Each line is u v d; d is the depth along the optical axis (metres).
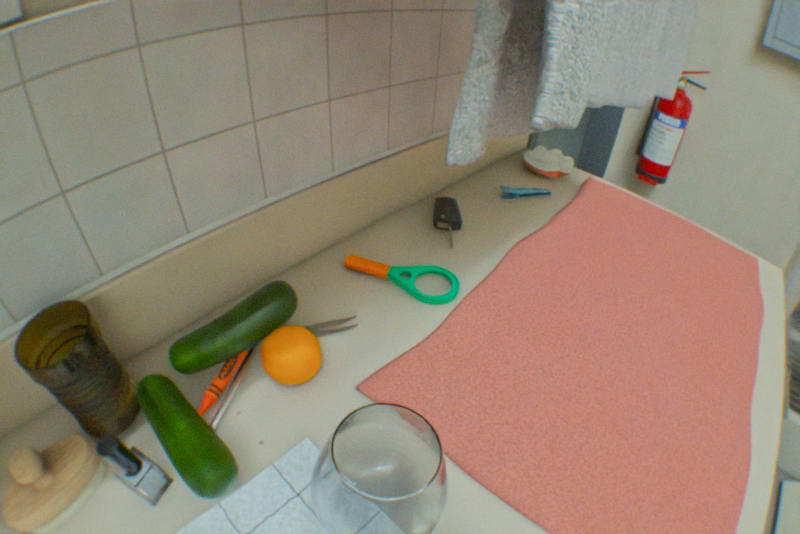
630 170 1.654
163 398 0.298
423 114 0.573
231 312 0.360
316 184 0.480
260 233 0.441
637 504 0.276
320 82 0.414
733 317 0.458
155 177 0.325
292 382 0.348
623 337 0.430
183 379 0.362
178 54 0.286
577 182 0.751
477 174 0.744
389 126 0.533
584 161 1.718
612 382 0.380
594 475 0.301
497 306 0.464
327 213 0.510
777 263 1.295
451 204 0.615
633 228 0.622
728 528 0.244
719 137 1.297
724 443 0.313
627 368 0.394
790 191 1.154
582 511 0.275
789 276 1.269
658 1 0.225
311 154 0.457
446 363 0.397
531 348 0.416
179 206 0.358
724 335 0.432
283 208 0.450
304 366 0.344
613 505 0.278
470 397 0.366
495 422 0.345
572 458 0.315
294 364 0.340
